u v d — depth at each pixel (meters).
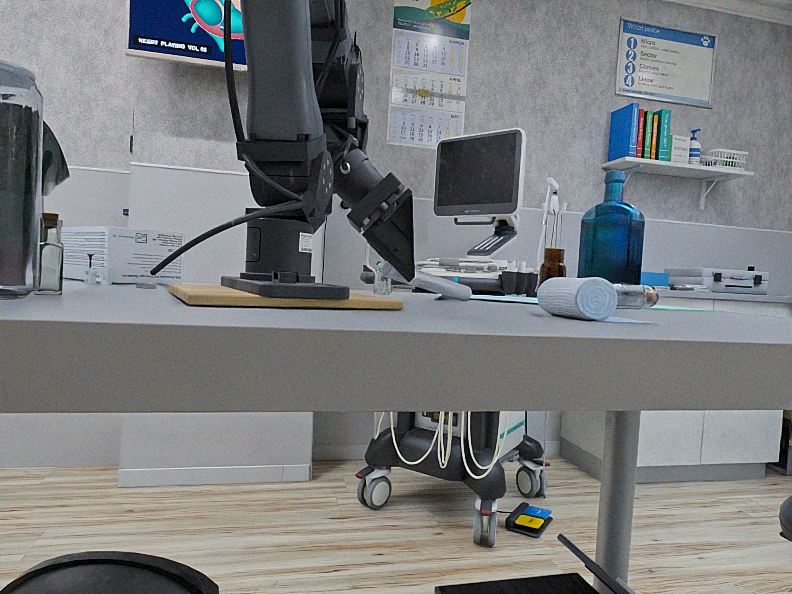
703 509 2.187
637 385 0.342
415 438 1.938
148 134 2.041
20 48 2.137
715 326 0.510
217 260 2.119
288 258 0.485
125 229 0.673
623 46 2.738
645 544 1.861
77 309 0.328
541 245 1.912
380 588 1.513
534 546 1.802
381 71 2.468
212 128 2.092
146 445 2.098
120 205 2.247
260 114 0.478
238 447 2.178
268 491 2.123
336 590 1.491
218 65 1.936
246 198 2.131
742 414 2.473
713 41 2.857
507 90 2.613
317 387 0.296
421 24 2.497
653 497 2.283
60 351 0.266
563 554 1.760
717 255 2.937
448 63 2.534
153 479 2.105
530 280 1.799
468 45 2.555
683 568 1.715
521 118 2.637
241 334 0.285
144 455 2.098
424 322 0.374
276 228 0.480
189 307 0.388
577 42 2.682
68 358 0.267
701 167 2.656
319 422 2.490
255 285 0.430
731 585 1.631
